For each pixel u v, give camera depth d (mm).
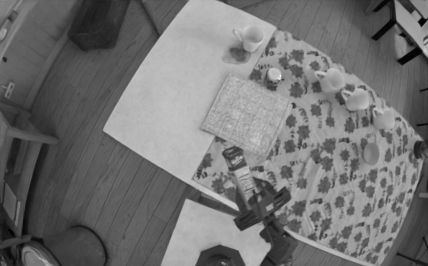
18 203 1388
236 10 981
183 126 927
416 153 879
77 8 1625
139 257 1577
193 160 914
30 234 1572
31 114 1682
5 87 1211
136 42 1749
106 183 1637
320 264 1557
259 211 442
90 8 1663
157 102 938
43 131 1682
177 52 959
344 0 1803
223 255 948
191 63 953
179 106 935
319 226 881
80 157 1657
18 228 1369
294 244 488
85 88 1714
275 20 1762
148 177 1641
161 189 1632
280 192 576
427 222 1548
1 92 1184
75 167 1650
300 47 960
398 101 1691
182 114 932
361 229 873
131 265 1569
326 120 926
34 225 1590
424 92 1705
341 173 902
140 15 1778
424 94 1703
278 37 964
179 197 1626
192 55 957
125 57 1736
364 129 921
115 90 1708
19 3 875
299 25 1759
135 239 1593
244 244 966
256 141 904
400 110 1682
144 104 937
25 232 1577
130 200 1624
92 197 1625
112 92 1707
